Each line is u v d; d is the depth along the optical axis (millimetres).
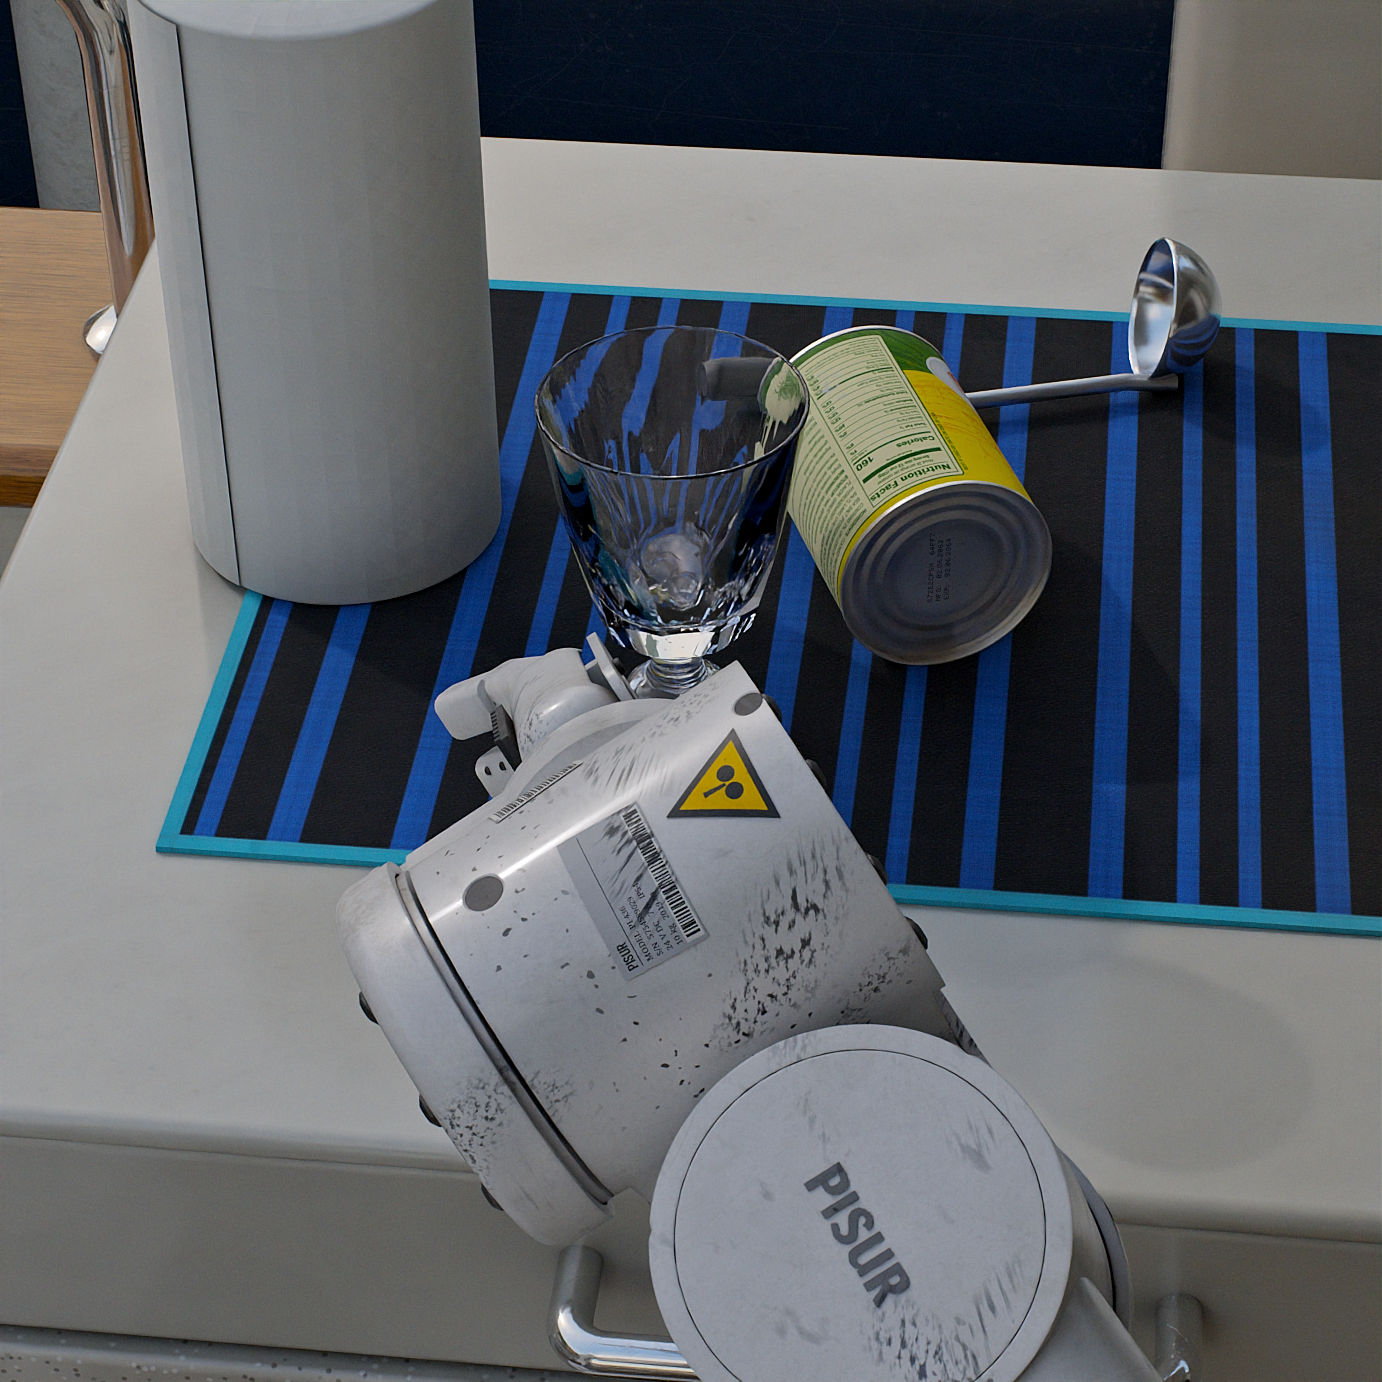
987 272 1435
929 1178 632
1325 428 1339
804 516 1229
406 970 662
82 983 1112
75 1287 1111
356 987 1109
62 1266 1106
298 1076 1079
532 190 1491
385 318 1190
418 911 674
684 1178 641
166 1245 1094
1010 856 1150
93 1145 1071
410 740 1201
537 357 1385
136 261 1736
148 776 1192
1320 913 1126
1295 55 1627
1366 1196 1034
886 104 3488
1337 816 1163
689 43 3478
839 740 1198
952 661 1231
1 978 1115
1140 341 1379
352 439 1215
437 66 1150
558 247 1454
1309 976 1107
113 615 1262
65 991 1110
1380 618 1246
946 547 1202
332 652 1240
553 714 781
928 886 1139
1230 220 1464
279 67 1125
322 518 1235
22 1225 1096
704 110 3523
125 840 1166
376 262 1175
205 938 1128
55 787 1188
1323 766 1183
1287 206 1472
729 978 661
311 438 1214
